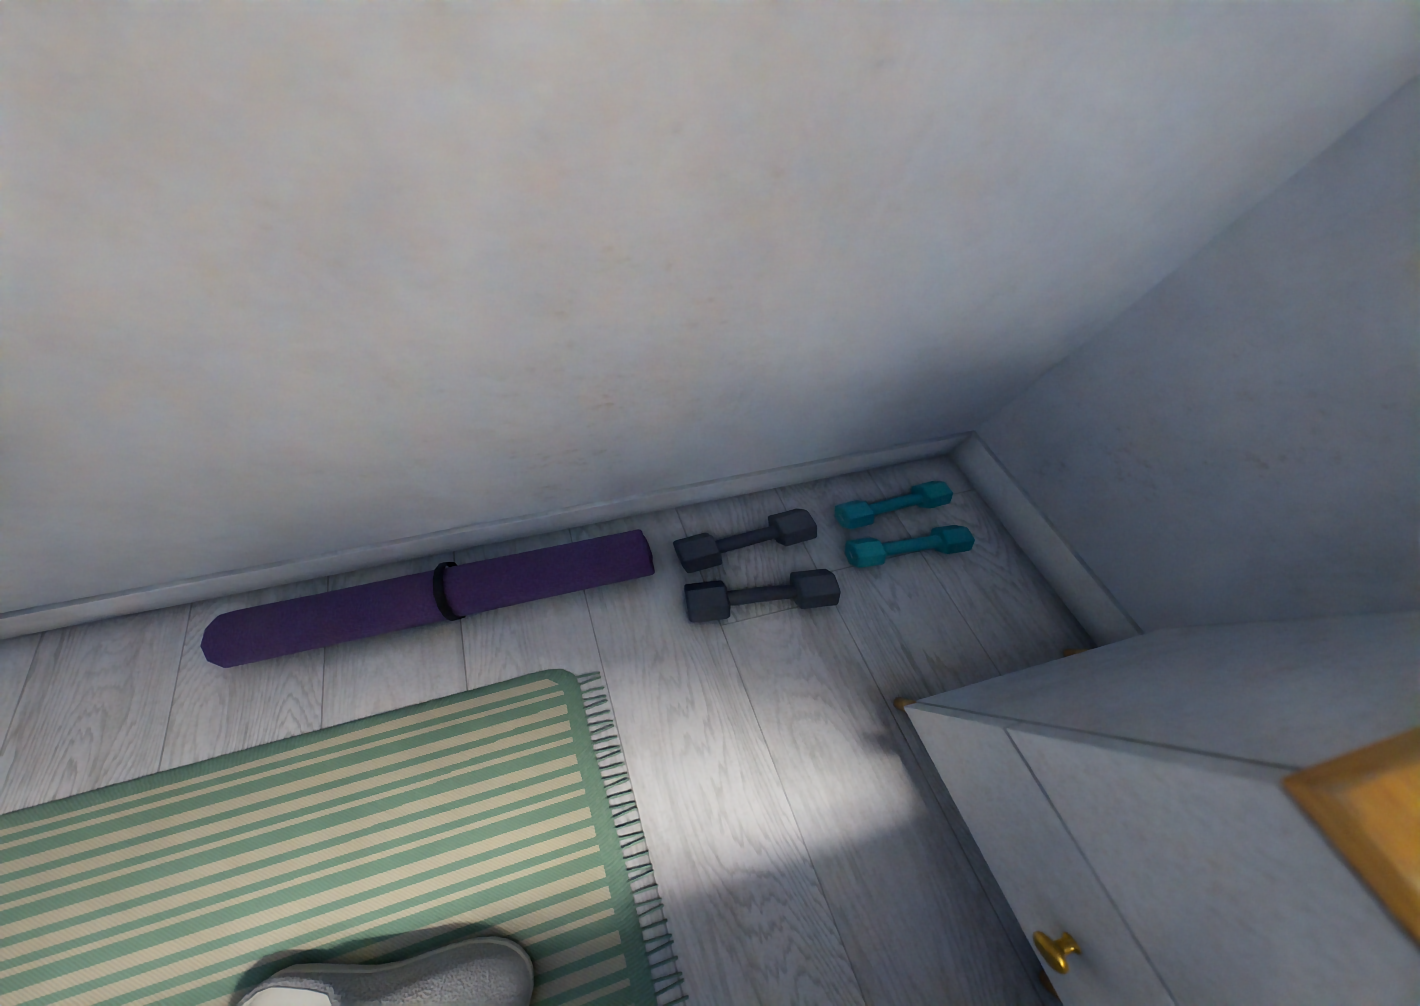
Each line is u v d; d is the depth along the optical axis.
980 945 0.577
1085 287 0.525
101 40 0.186
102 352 0.314
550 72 0.230
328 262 0.293
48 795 0.614
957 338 0.563
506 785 0.636
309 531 0.636
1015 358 0.652
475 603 0.706
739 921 0.579
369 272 0.305
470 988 0.491
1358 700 0.271
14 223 0.236
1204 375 0.539
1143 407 0.610
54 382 0.326
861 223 0.364
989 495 0.905
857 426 0.748
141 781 0.623
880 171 0.325
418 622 0.703
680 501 0.856
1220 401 0.532
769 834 0.627
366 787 0.628
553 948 0.553
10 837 0.584
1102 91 0.308
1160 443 0.605
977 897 0.602
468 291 0.337
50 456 0.392
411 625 0.704
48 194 0.228
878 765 0.675
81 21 0.181
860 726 0.701
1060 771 0.344
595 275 0.350
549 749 0.661
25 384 0.323
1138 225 0.446
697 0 0.218
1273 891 0.227
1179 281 0.533
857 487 0.928
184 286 0.285
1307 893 0.213
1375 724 0.239
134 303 0.288
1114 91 0.310
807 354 0.519
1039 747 0.358
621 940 0.560
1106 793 0.309
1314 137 0.393
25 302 0.272
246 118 0.219
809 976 0.556
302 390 0.389
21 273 0.258
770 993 0.547
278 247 0.277
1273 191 0.444
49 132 0.208
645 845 0.614
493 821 0.615
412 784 0.632
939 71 0.272
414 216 0.279
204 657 0.710
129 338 0.309
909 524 0.889
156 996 0.519
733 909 0.585
